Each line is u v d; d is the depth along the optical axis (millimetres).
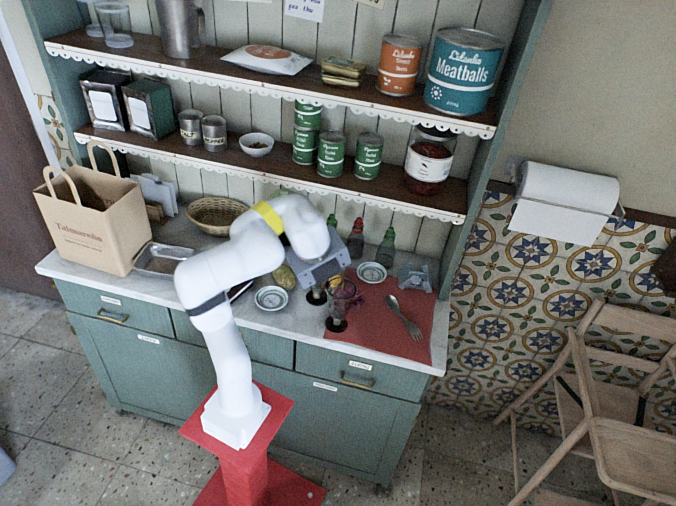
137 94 1215
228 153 1276
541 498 1511
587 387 1344
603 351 1522
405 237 1485
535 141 1210
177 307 1260
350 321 1264
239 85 1074
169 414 1758
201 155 1253
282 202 845
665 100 1076
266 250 793
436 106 1028
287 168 1245
